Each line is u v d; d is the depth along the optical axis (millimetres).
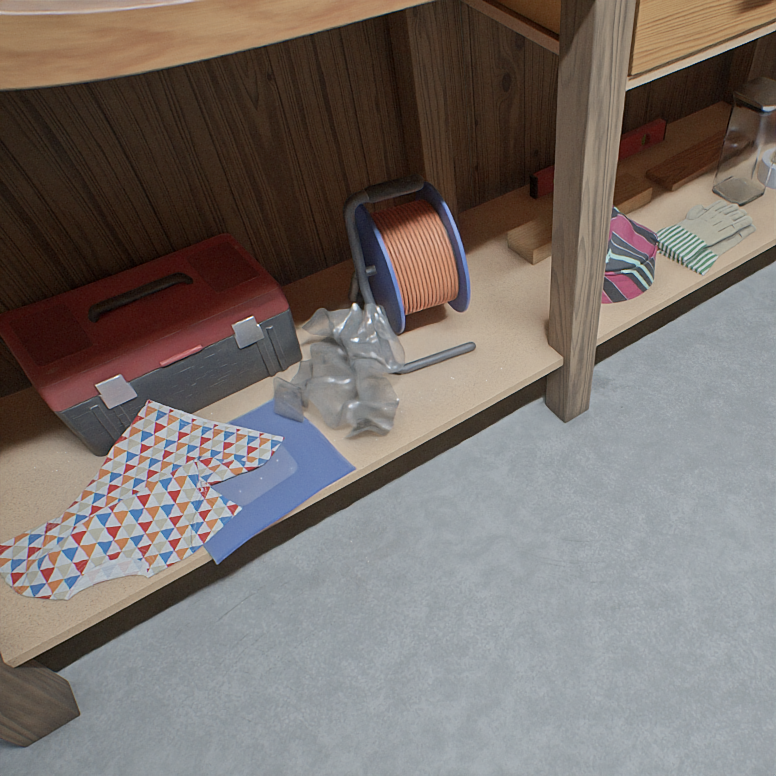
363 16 651
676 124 1895
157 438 1191
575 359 1327
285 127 1288
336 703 1098
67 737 1068
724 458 1411
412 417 1233
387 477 1374
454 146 1546
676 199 1671
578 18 886
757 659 1149
